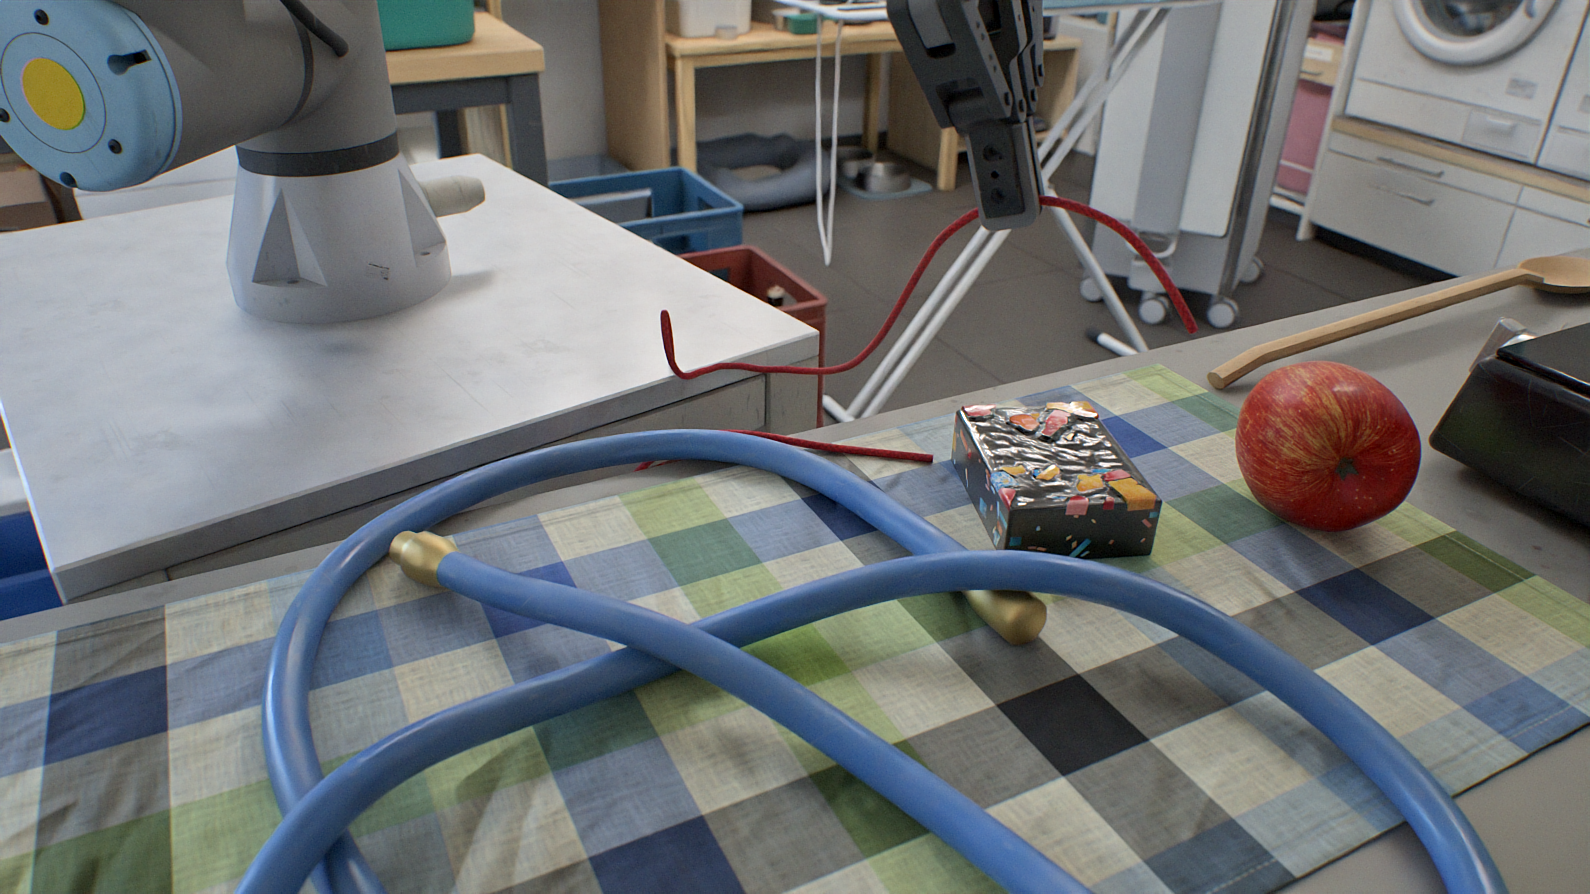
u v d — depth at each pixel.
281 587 0.422
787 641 0.398
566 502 0.479
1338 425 0.424
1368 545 0.456
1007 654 0.394
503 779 0.340
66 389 0.556
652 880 0.308
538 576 0.430
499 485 0.478
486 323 0.634
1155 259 0.410
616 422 0.571
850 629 0.405
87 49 0.448
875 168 4.009
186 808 0.328
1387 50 3.144
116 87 0.454
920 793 0.321
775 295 1.860
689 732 0.358
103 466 0.492
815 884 0.308
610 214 3.429
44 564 1.597
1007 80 0.388
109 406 0.541
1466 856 0.303
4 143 1.199
